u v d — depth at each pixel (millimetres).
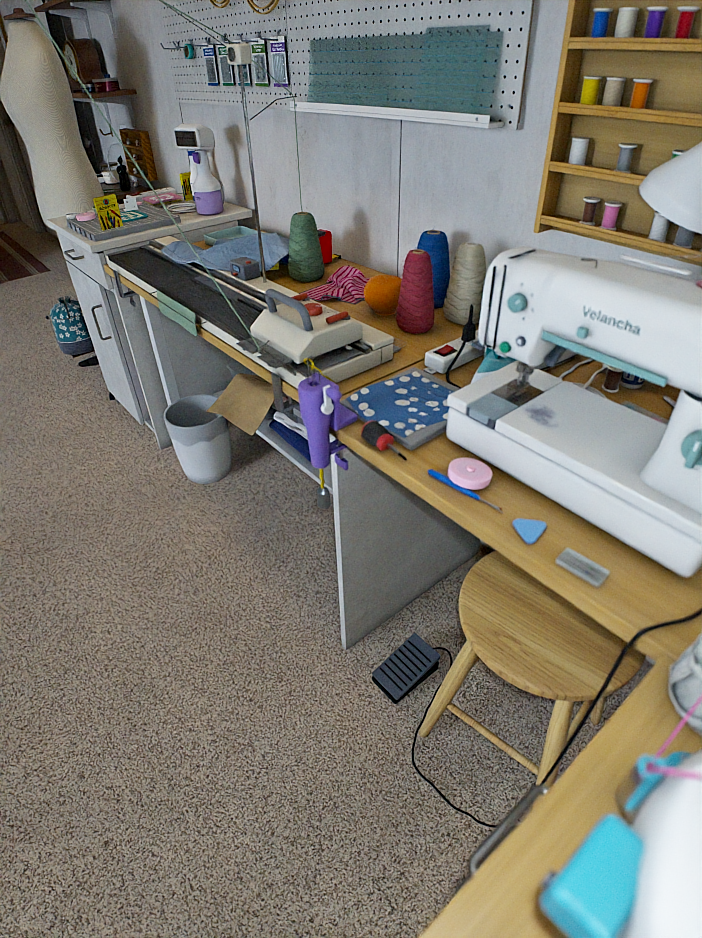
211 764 1192
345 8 1214
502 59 991
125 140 2481
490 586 1004
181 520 1819
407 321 1171
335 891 1000
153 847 1062
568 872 274
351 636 1397
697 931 236
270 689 1339
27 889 1002
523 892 403
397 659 1342
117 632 1475
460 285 1168
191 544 1731
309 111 1386
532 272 669
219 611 1524
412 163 1290
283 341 1012
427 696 1312
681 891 251
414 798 1130
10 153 4537
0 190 5082
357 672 1366
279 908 978
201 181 1787
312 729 1253
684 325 542
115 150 2679
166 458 2090
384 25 1156
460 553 1586
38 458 2115
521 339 705
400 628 1465
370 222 1489
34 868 1029
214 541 1743
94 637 1464
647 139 873
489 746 1210
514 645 905
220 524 1806
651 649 577
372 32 1188
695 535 591
